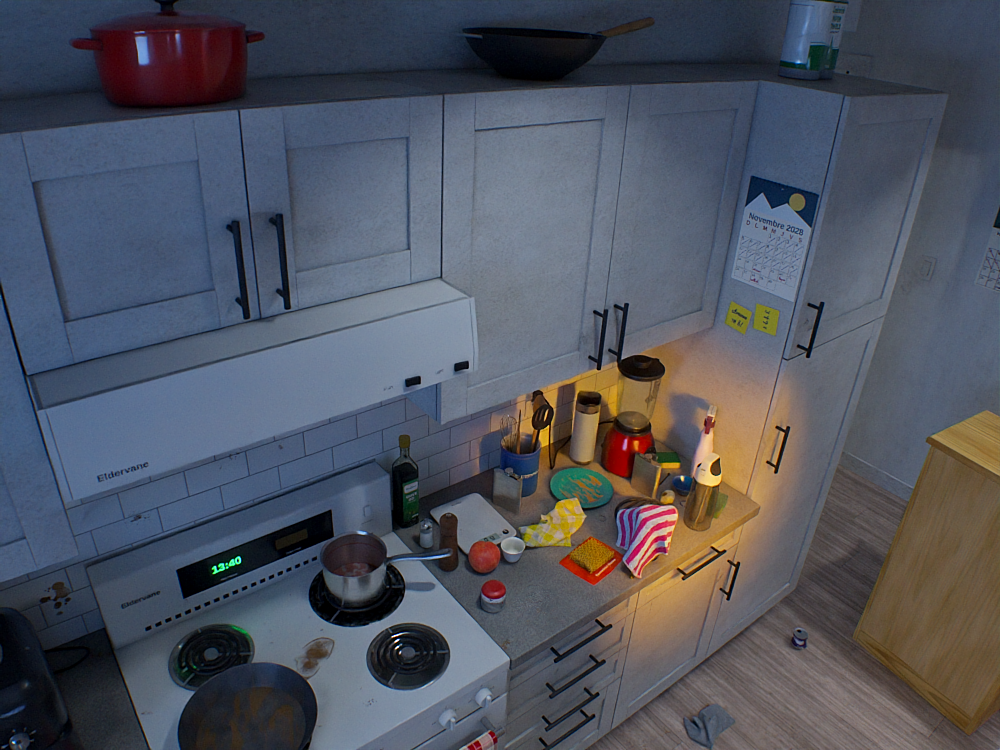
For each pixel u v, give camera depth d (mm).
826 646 2849
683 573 2090
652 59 2039
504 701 1727
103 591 1531
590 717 2082
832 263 1963
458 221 1437
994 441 2417
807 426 2313
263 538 1748
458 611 1781
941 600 2497
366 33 1498
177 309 1156
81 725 1434
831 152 1750
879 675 2723
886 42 3213
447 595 1826
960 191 3135
